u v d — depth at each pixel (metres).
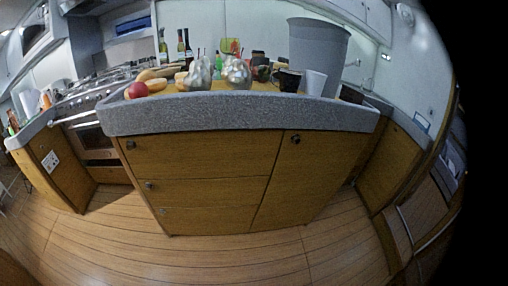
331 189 0.624
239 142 0.445
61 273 0.584
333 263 0.636
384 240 0.521
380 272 0.362
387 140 0.627
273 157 0.481
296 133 0.418
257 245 0.883
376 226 0.675
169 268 0.791
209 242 0.934
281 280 0.662
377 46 0.559
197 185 0.573
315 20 0.270
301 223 0.872
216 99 0.348
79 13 0.661
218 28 0.819
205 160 0.491
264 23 0.751
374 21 0.325
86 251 0.804
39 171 0.645
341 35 0.258
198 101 0.352
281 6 0.639
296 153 0.469
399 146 0.494
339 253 0.675
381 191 0.680
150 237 0.965
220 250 0.884
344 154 0.469
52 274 0.539
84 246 0.834
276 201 0.656
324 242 0.785
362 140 0.418
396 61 0.397
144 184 0.578
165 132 0.425
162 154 0.477
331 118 0.359
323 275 0.598
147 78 0.504
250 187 0.581
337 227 0.842
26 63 0.555
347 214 0.898
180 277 0.745
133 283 0.684
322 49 0.326
